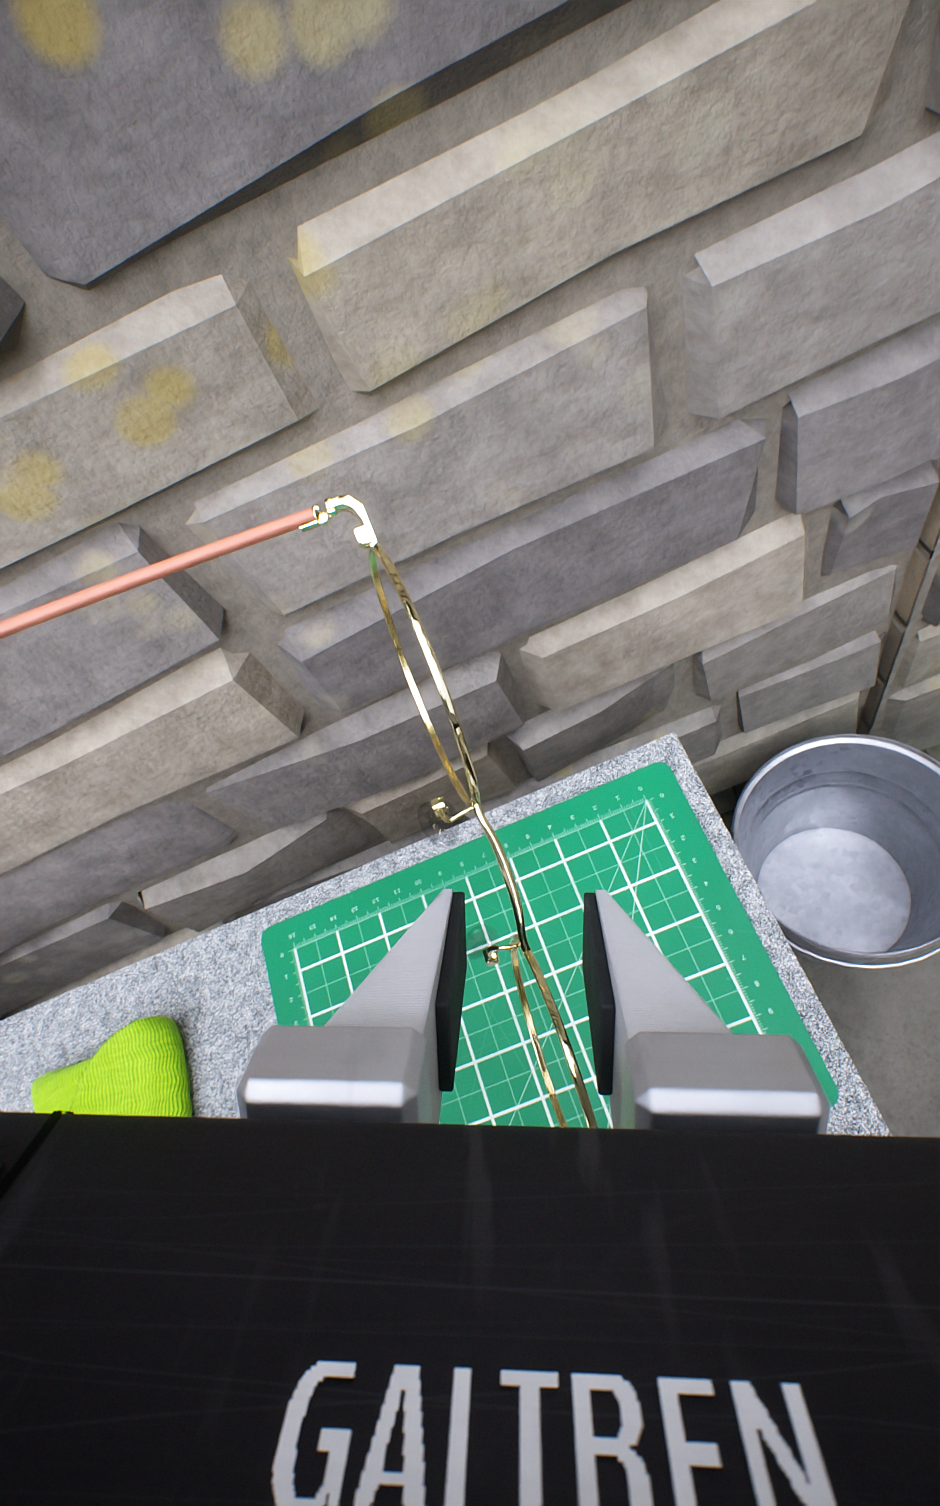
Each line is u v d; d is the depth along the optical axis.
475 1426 0.052
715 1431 0.051
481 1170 0.071
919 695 1.044
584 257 0.445
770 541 0.714
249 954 0.448
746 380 0.541
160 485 0.480
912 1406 0.052
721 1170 0.070
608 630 0.736
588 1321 0.058
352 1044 0.091
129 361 0.413
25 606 0.524
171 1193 0.069
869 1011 1.110
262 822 0.853
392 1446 0.051
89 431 0.436
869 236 0.479
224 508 0.509
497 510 0.568
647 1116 0.082
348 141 0.371
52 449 0.437
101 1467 0.050
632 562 0.667
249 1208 0.068
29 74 0.315
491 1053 0.387
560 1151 0.072
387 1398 0.053
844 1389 0.053
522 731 0.866
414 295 0.428
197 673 0.634
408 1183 0.070
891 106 0.437
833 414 0.595
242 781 0.781
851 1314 0.058
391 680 0.702
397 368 0.462
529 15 0.345
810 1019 0.356
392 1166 0.071
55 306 0.394
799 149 0.430
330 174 0.383
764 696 0.973
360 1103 0.084
